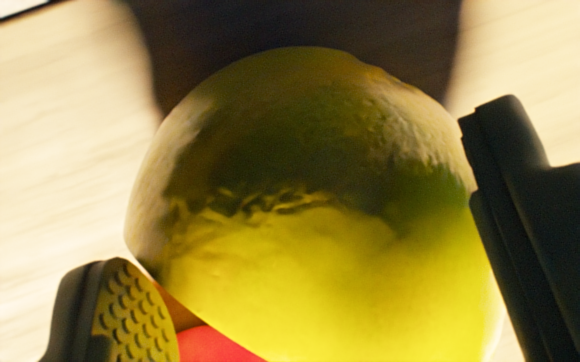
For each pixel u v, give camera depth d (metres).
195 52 0.197
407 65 0.209
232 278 0.144
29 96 0.194
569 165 0.122
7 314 0.222
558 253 0.110
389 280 0.143
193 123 0.159
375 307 0.142
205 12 0.192
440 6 0.203
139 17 0.190
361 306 0.142
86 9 0.187
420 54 0.208
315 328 0.141
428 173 0.151
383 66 0.208
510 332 0.261
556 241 0.112
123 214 0.214
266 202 0.144
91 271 0.155
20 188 0.205
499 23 0.208
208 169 0.151
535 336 0.104
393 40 0.205
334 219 0.142
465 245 0.153
